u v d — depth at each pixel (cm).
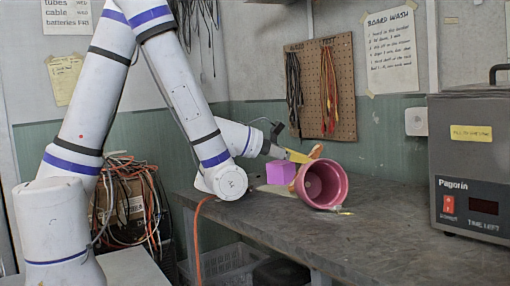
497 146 77.0
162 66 106.6
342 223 104.8
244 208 124.8
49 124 181.0
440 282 71.3
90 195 117.5
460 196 84.7
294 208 120.4
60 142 111.5
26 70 174.5
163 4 104.3
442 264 77.9
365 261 82.4
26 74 174.6
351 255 85.7
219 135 113.8
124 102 198.4
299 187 114.1
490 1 107.0
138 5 101.4
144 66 202.5
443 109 85.3
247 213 119.7
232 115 228.6
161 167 210.6
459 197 84.9
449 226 88.1
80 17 184.7
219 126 125.5
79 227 97.3
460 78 118.0
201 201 133.2
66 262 94.7
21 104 174.4
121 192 169.9
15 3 169.9
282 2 169.7
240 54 212.5
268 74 194.8
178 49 107.4
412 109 127.7
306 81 170.5
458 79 118.5
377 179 145.5
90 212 164.3
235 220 116.0
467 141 82.0
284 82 185.6
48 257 93.0
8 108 171.7
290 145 188.7
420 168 133.6
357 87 150.5
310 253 89.6
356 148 155.2
